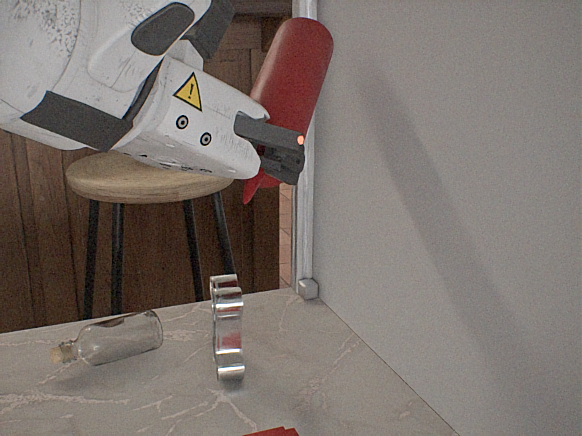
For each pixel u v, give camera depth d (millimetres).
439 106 511
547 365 433
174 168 469
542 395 441
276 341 681
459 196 501
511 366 467
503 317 469
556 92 399
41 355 656
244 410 571
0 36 285
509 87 436
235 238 1935
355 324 693
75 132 339
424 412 567
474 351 505
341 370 630
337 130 680
